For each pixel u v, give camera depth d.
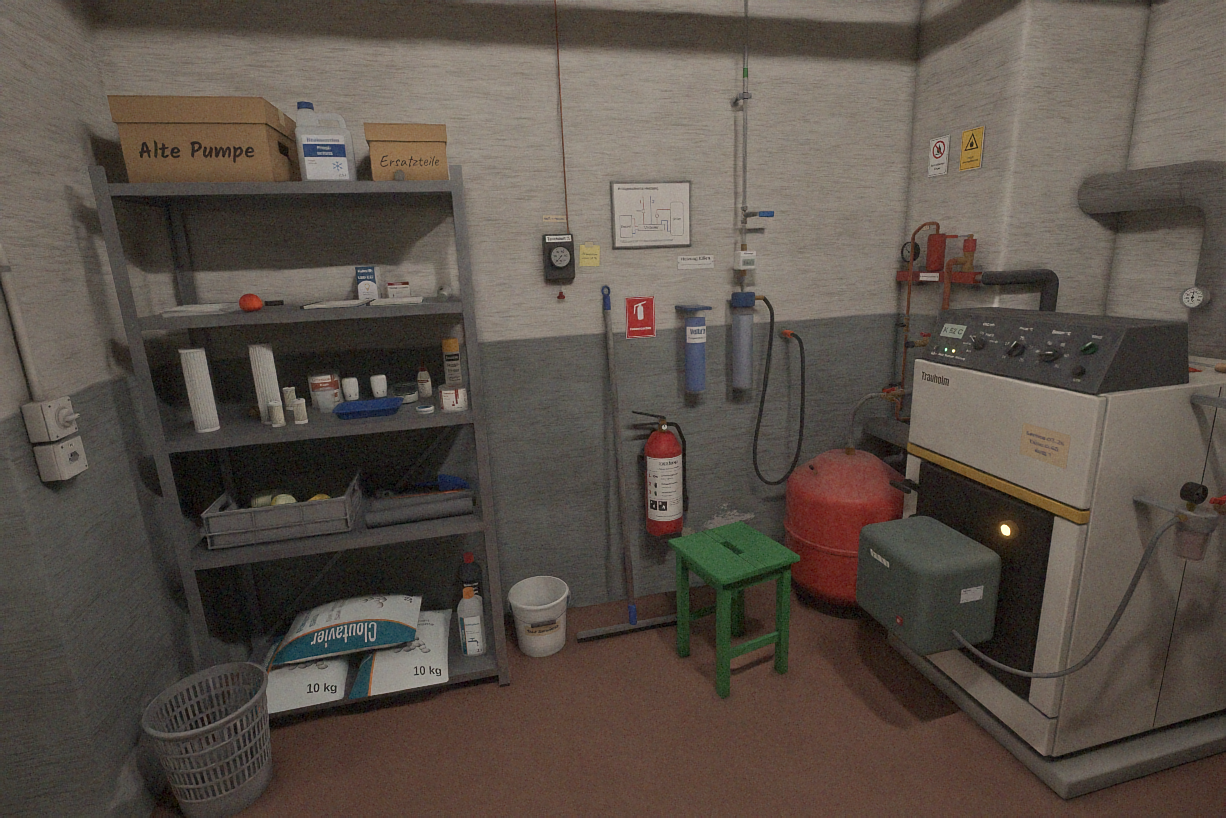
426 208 2.080
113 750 1.541
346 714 1.994
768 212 2.247
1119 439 1.416
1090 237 2.182
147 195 1.687
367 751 1.839
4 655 1.376
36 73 1.499
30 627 1.376
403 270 2.106
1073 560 1.475
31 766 1.442
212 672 1.771
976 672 1.806
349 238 2.044
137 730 1.649
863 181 2.458
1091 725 1.620
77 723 1.447
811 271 2.489
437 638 2.119
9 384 1.313
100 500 1.588
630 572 2.345
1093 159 2.110
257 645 2.248
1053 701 1.568
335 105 1.949
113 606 1.597
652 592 2.634
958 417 1.781
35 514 1.352
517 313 2.233
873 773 1.691
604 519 2.504
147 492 1.811
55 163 1.536
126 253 1.822
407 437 2.235
